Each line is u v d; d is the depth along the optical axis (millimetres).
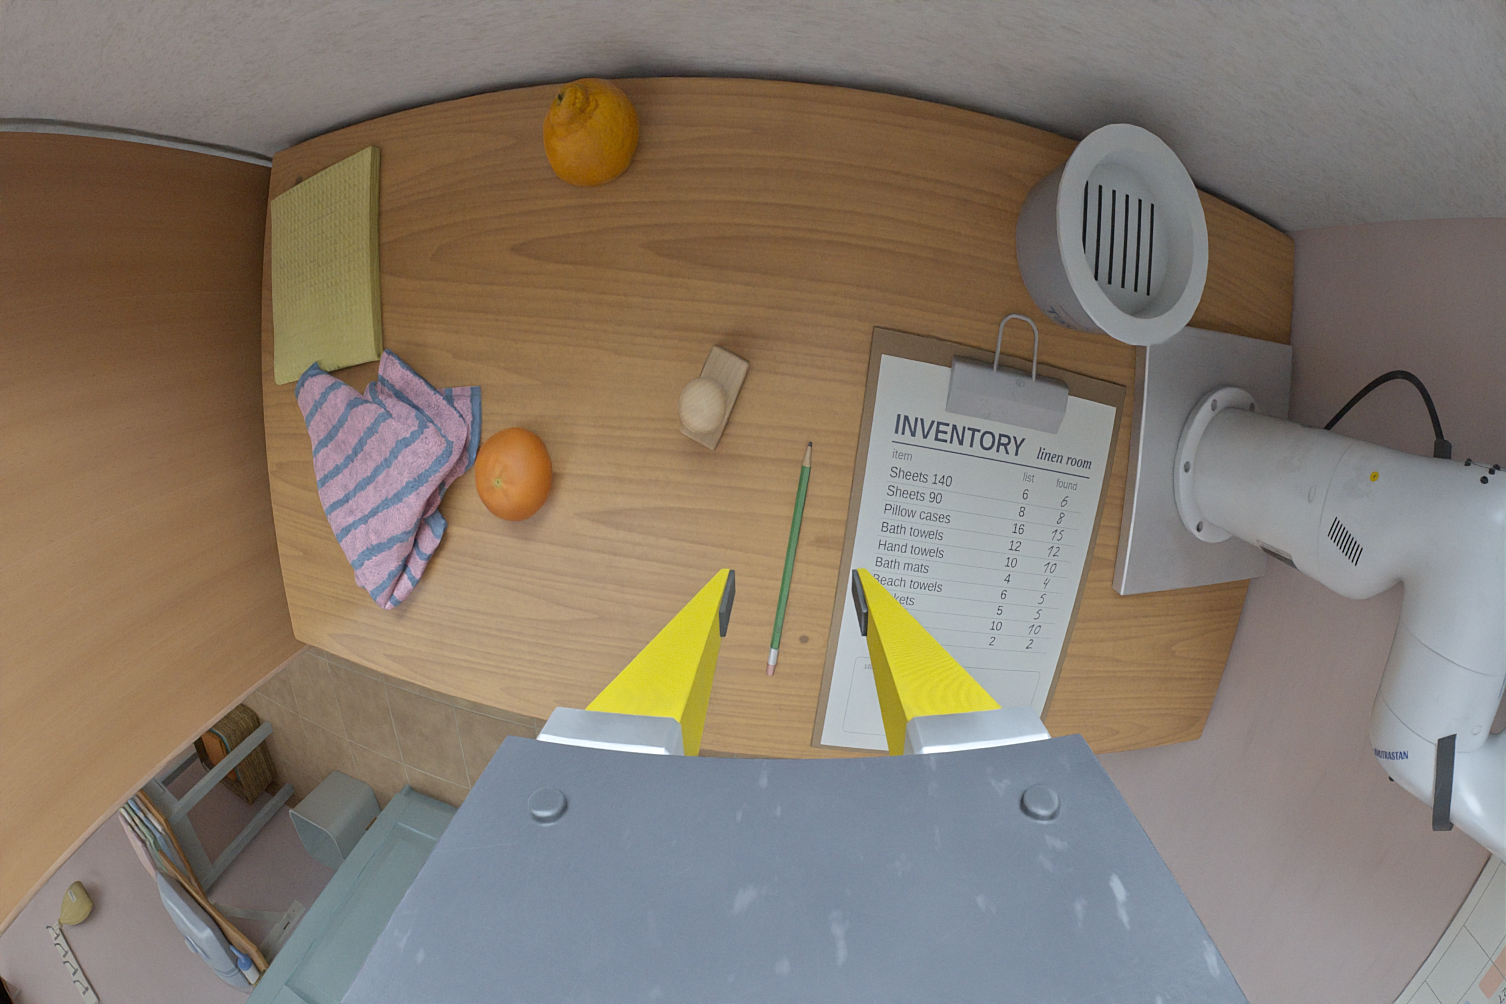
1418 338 218
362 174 341
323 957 811
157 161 208
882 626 148
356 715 1518
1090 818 63
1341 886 219
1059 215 280
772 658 425
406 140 347
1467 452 169
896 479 398
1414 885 140
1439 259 183
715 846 65
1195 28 183
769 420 395
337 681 1491
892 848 64
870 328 382
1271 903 295
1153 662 438
